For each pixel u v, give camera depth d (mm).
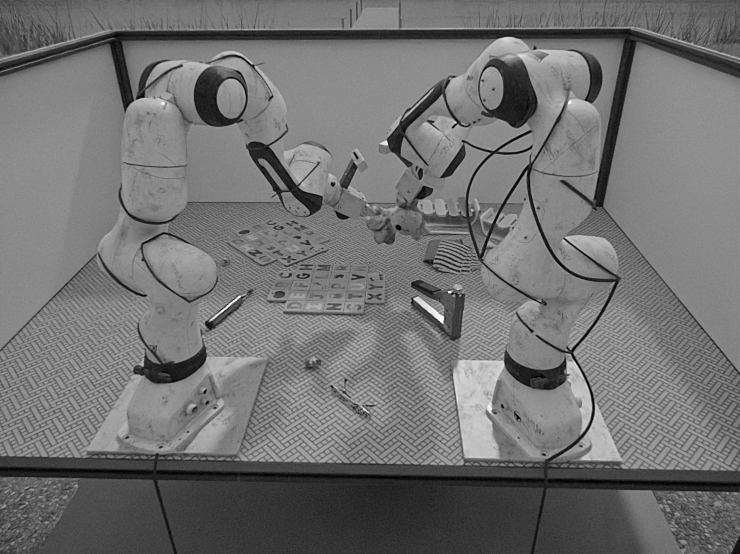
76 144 1734
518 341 1087
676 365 1329
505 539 1575
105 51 1904
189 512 1660
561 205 929
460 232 1951
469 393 1236
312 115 2058
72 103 1711
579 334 1441
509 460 1076
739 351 1306
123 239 1019
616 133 2023
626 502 1678
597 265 1001
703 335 1432
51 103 1606
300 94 2023
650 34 1721
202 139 2115
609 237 1930
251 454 1103
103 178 1898
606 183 2115
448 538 1579
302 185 1300
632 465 1071
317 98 2028
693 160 1513
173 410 1102
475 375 1288
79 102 1749
